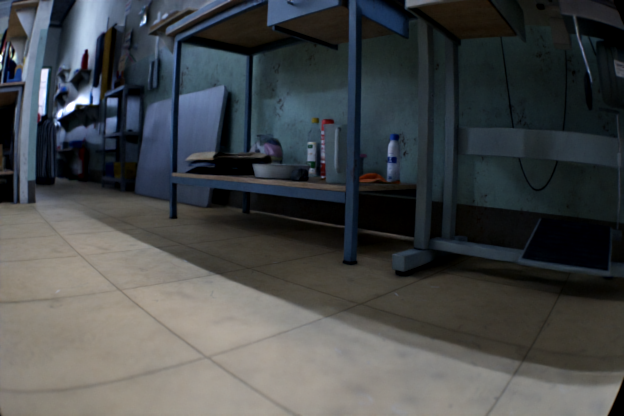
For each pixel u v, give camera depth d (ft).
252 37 7.000
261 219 7.189
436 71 5.465
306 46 7.211
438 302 2.992
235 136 8.770
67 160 20.983
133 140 12.925
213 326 2.443
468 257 4.544
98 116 16.013
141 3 12.683
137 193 11.239
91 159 16.841
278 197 7.859
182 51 10.423
